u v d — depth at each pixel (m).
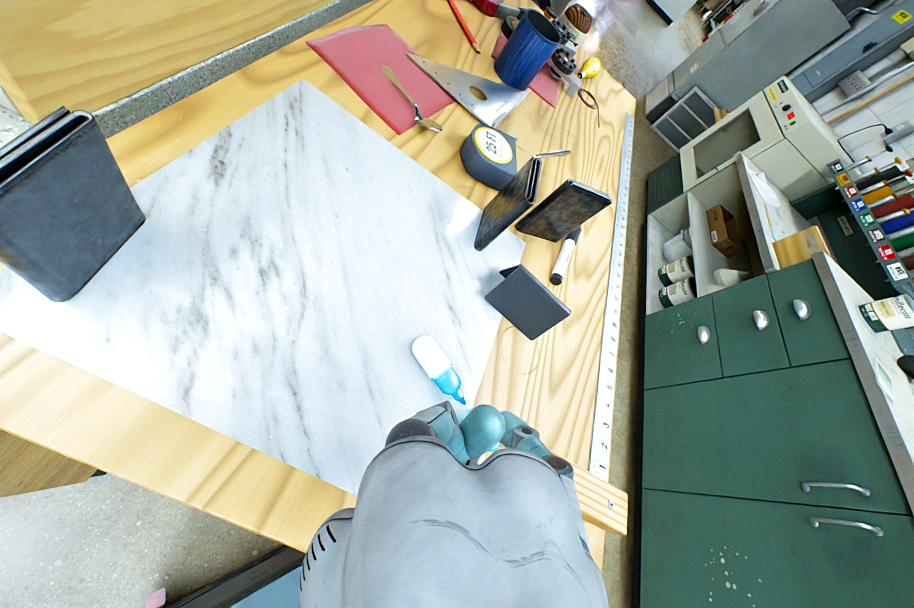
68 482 0.649
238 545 0.859
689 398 1.487
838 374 1.113
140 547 0.781
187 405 0.235
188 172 0.299
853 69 2.468
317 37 0.449
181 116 0.318
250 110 0.356
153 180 0.283
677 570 1.183
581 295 0.497
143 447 0.218
